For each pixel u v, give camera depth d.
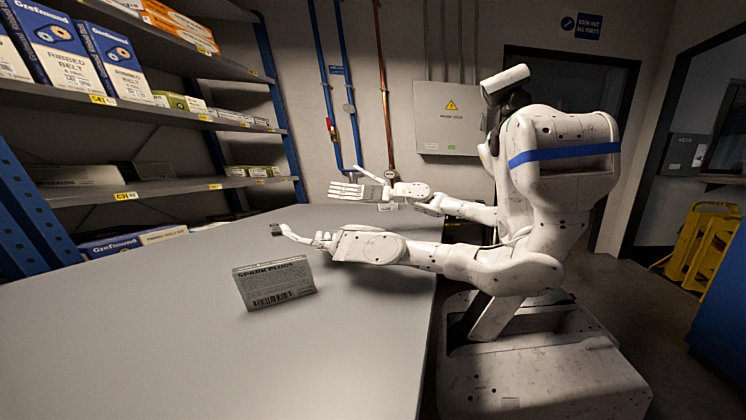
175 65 1.063
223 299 0.423
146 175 0.987
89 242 0.699
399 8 1.369
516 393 0.545
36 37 0.579
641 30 1.599
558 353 0.666
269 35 1.328
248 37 1.318
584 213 0.341
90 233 0.772
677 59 1.553
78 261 0.624
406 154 1.670
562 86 6.742
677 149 1.863
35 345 0.311
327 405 0.249
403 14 1.381
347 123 1.545
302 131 1.524
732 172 4.240
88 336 0.329
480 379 0.577
